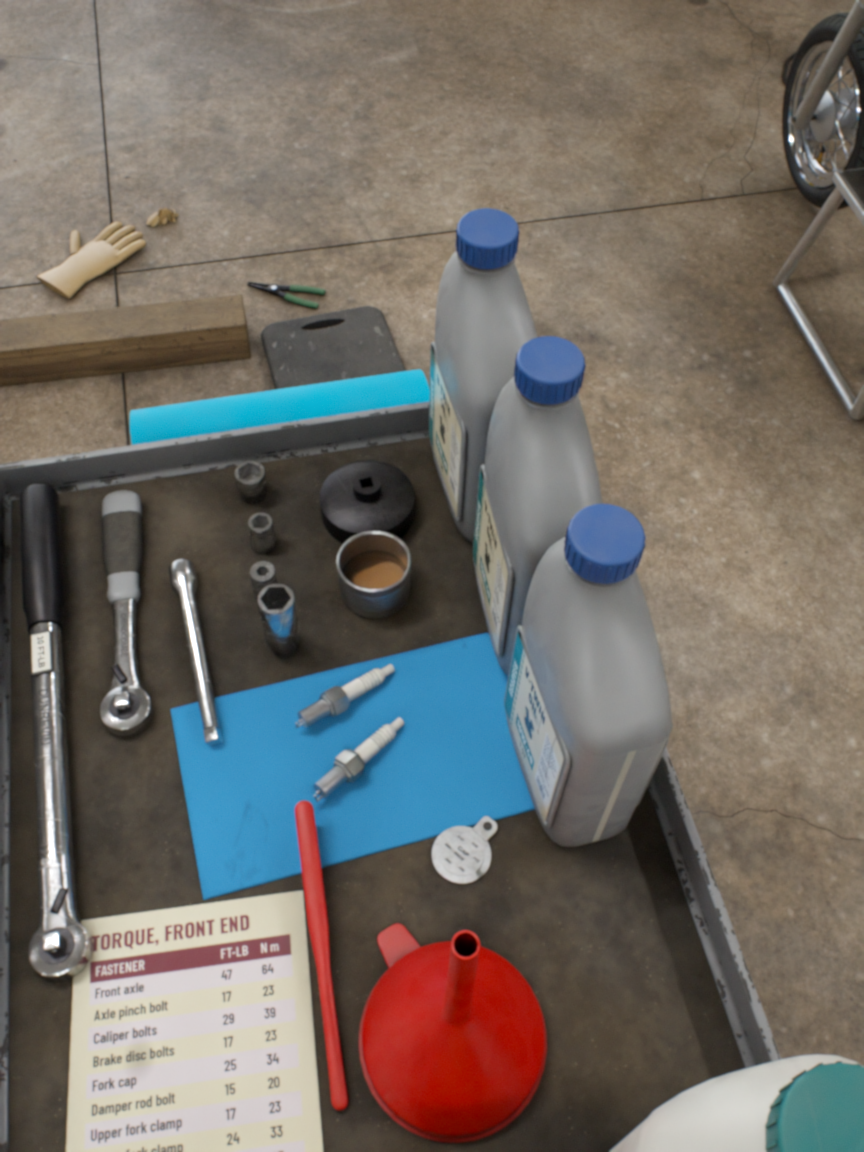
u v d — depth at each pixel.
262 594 0.734
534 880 0.691
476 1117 0.595
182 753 0.735
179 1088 0.618
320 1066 0.626
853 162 2.162
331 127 2.575
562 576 0.577
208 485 0.869
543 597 0.595
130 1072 0.622
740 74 2.736
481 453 0.749
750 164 2.523
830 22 2.168
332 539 0.841
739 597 1.833
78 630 0.790
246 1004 0.644
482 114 2.617
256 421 0.951
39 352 2.026
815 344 2.154
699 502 1.948
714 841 1.588
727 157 2.536
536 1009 0.632
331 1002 0.635
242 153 2.511
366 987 0.652
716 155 2.540
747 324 2.215
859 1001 1.464
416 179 2.468
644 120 2.615
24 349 2.014
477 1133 0.601
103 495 0.861
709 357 2.159
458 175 2.479
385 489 0.838
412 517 0.846
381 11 2.875
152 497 0.861
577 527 0.555
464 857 0.695
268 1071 0.623
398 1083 0.599
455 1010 0.551
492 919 0.676
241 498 0.862
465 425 0.740
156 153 2.505
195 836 0.702
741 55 2.785
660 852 0.703
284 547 0.836
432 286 2.263
